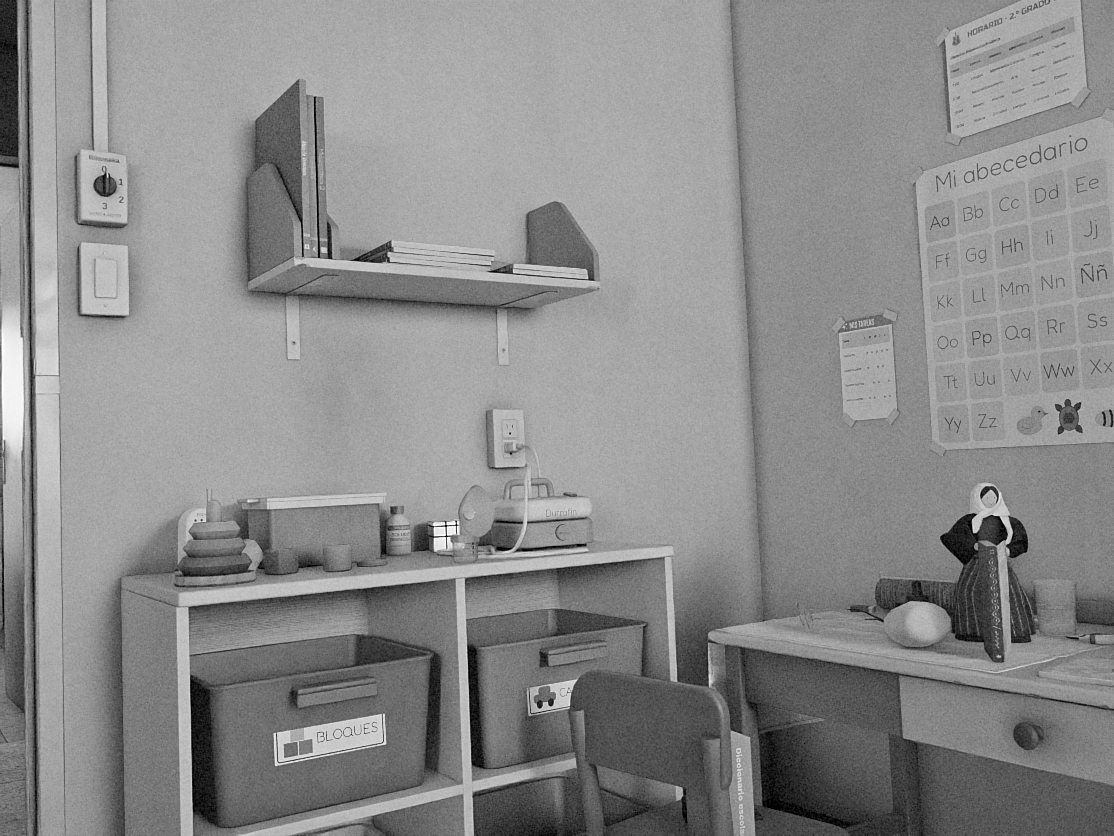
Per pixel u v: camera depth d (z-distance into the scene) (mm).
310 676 1502
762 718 1970
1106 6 1792
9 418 4387
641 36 2395
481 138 2134
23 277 1679
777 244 2431
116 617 1682
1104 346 1793
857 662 1602
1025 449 1916
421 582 1725
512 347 2138
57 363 1661
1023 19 1917
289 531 1697
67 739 1629
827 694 1691
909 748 2078
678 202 2420
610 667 1801
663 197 2396
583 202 2267
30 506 1662
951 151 2045
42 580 1626
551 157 2229
